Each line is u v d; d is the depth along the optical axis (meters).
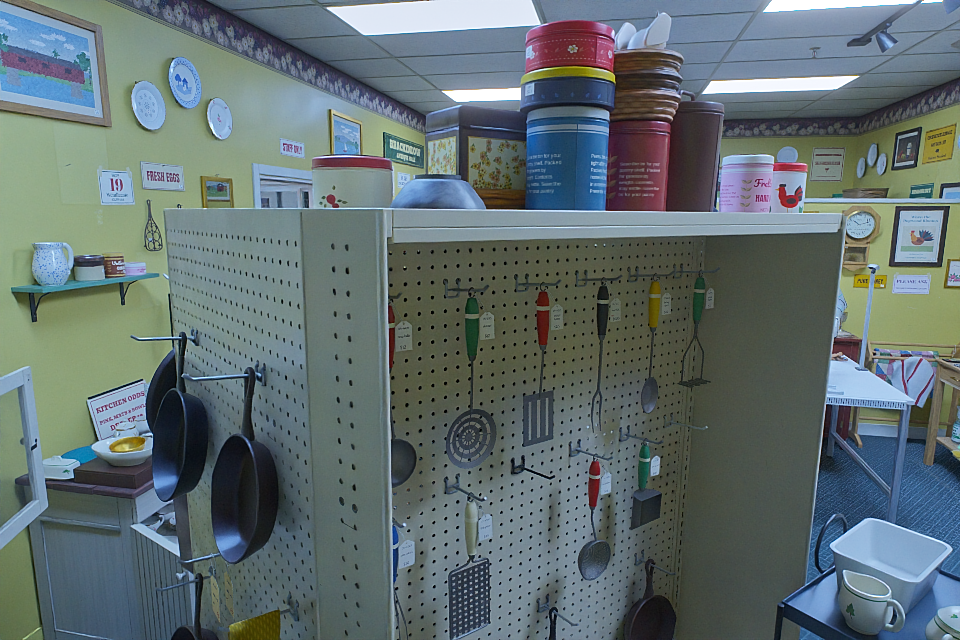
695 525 1.517
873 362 4.883
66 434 2.614
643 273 1.308
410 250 0.973
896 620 1.017
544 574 1.270
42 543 2.438
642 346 1.343
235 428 0.991
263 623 0.832
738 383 1.383
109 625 2.446
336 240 0.669
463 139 0.831
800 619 1.101
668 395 1.424
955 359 4.278
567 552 1.301
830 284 1.198
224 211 0.916
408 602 1.076
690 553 1.538
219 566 1.163
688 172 0.949
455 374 1.060
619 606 1.437
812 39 4.045
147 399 1.224
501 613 1.214
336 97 4.972
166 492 1.128
